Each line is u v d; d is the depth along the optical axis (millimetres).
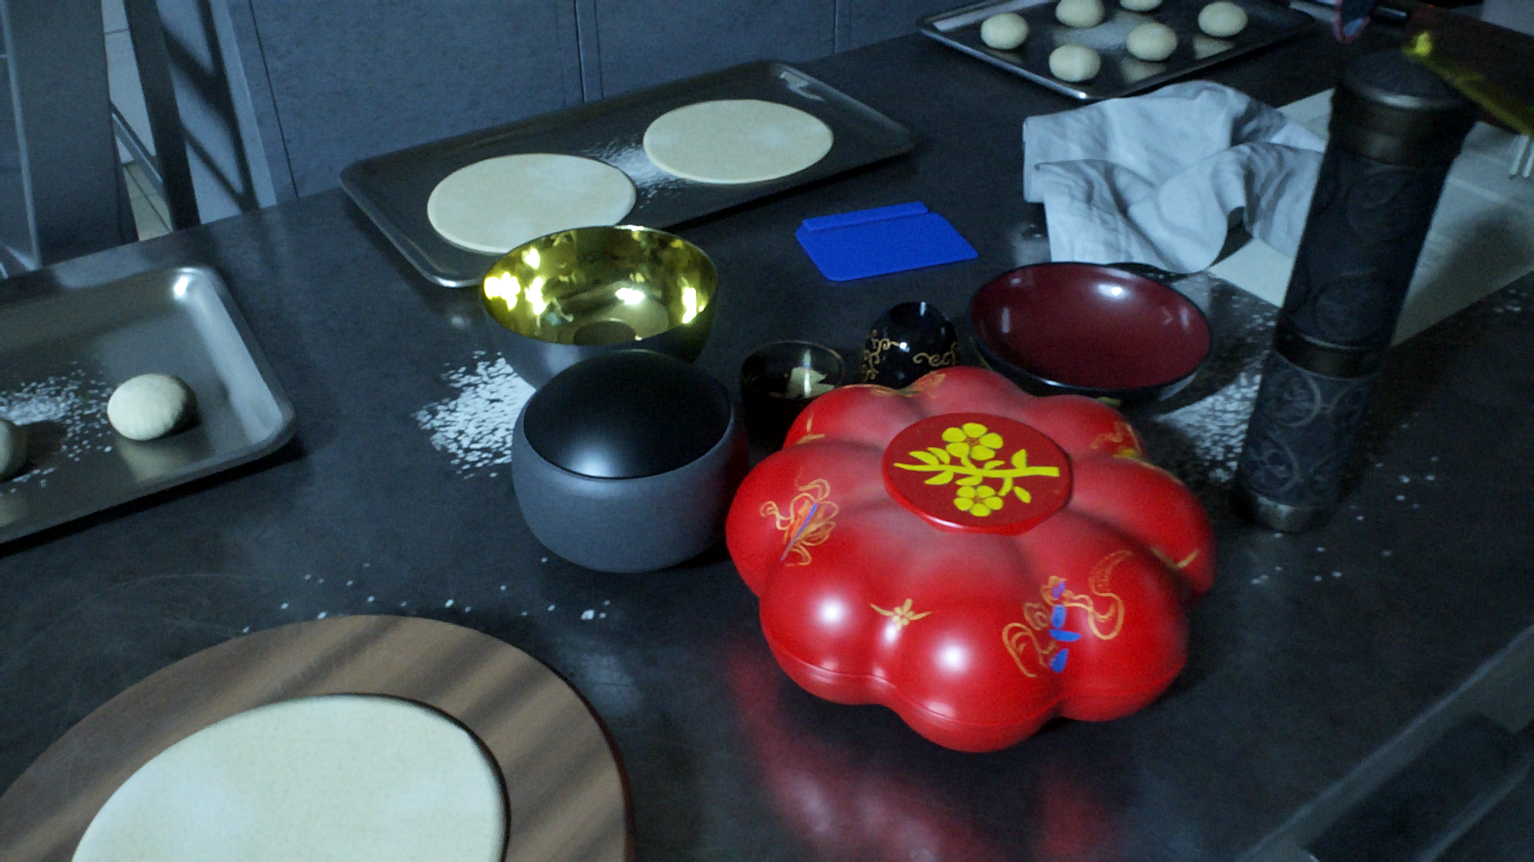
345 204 1022
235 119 1089
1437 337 858
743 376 796
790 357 818
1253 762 574
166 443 763
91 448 760
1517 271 928
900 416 626
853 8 1334
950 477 585
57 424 779
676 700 605
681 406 625
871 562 547
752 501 600
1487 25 1350
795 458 604
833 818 551
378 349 851
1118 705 543
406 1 1053
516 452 635
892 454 600
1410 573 673
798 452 609
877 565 546
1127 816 552
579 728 549
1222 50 1282
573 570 678
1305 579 670
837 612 540
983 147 1104
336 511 717
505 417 787
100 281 881
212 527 706
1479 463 748
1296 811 554
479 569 678
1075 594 537
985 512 566
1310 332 632
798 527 581
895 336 772
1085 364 807
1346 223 595
